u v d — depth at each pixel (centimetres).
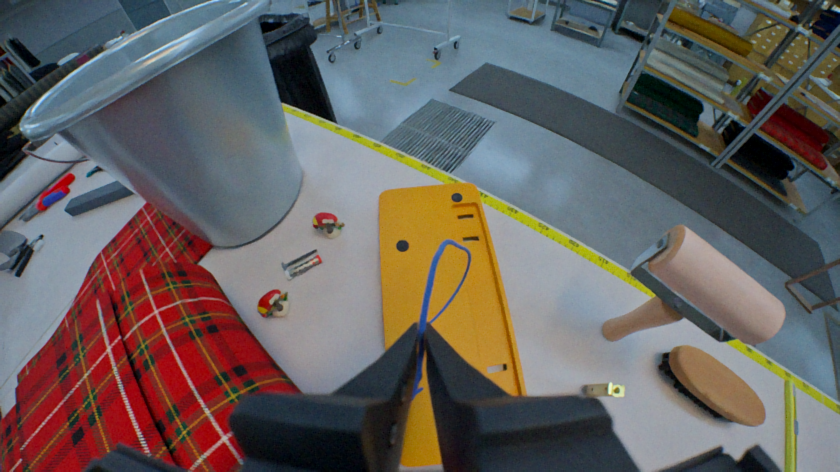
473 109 200.6
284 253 34.0
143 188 19.6
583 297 30.3
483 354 26.3
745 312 12.0
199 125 18.7
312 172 41.9
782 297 107.6
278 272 32.5
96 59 18.3
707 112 234.1
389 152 43.8
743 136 143.5
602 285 31.0
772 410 18.9
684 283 14.6
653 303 19.9
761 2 84.0
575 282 31.4
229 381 15.2
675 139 194.3
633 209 148.6
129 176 17.8
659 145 186.1
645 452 19.8
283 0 532.3
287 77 91.5
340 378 25.9
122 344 13.4
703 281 13.6
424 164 42.2
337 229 34.9
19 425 8.4
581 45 307.2
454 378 7.2
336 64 255.0
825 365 79.0
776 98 109.0
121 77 10.9
